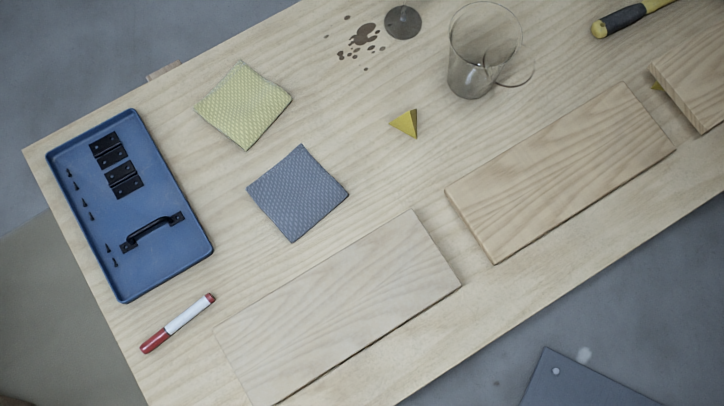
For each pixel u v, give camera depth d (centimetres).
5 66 188.5
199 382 93.5
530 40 108.7
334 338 88.5
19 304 169.7
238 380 93.6
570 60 107.7
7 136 182.6
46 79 187.5
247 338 88.4
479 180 94.7
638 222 100.2
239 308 96.4
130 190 100.7
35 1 194.4
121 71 188.3
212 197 101.0
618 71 107.2
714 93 98.7
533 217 93.2
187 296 96.8
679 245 174.9
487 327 95.8
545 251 98.9
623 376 165.5
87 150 102.7
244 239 99.2
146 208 100.2
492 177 94.9
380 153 103.1
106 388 164.0
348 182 101.8
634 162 95.6
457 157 103.0
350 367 94.1
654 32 109.2
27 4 194.1
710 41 101.1
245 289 97.1
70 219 100.0
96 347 166.8
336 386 93.4
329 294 90.1
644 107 98.2
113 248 98.5
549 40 108.7
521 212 93.4
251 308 89.5
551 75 107.0
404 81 106.6
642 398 162.9
